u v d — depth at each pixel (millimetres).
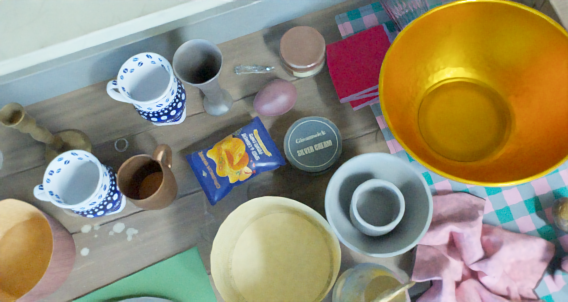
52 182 806
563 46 809
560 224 814
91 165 874
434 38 878
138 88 913
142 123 948
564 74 823
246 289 849
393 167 796
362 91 930
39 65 893
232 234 849
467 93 922
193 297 849
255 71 962
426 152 885
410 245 738
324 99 940
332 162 865
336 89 936
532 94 877
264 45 979
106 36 522
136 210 902
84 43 521
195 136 935
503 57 891
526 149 853
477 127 903
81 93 973
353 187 826
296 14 979
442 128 906
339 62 950
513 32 857
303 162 868
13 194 924
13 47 513
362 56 950
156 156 838
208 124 940
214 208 894
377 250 767
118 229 893
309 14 992
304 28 934
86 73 937
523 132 878
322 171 869
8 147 951
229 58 976
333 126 884
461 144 896
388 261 850
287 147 878
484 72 918
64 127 955
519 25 843
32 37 515
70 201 863
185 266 864
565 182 868
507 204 864
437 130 906
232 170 862
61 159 808
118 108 960
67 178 855
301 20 990
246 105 946
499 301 775
